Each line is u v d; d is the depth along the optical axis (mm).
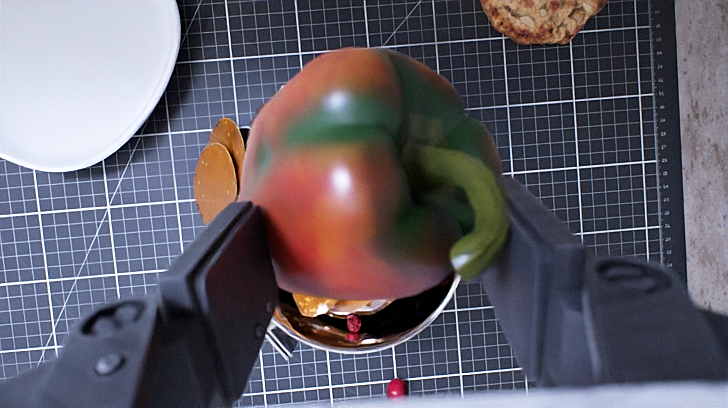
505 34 291
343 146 87
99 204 292
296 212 94
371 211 84
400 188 87
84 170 291
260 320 96
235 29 289
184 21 288
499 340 305
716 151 305
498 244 76
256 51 290
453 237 101
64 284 294
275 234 103
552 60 296
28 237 292
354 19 291
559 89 297
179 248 295
